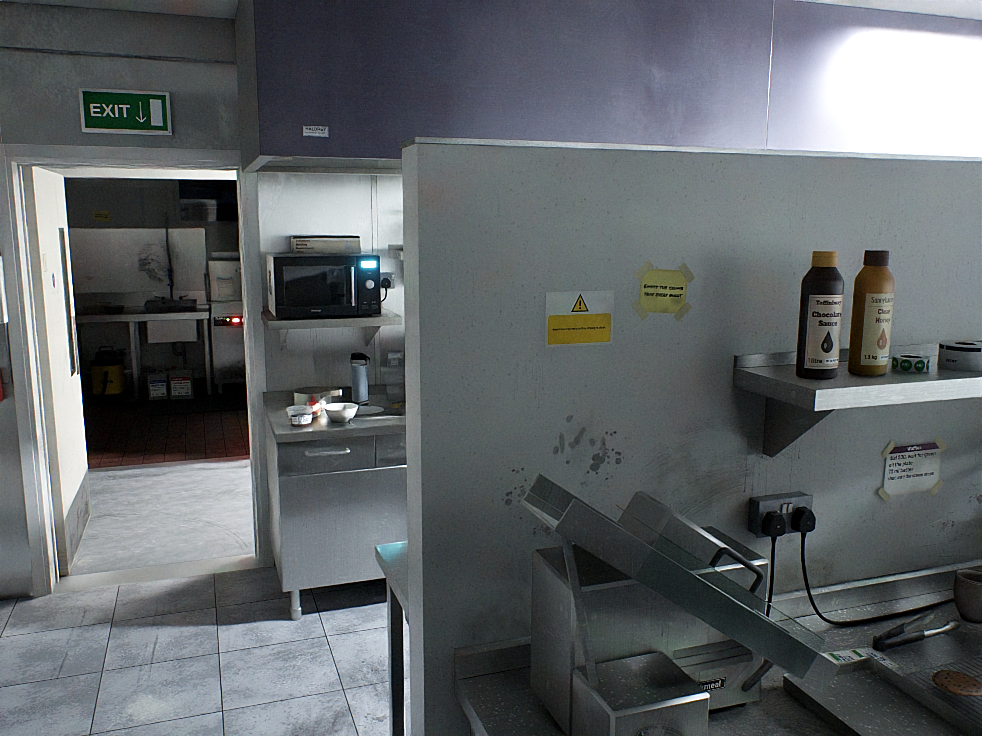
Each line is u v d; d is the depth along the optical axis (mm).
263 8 2924
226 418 7784
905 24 3816
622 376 1740
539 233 1628
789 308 1850
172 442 6942
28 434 3965
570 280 1666
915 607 2019
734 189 1754
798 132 3724
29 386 3944
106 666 3461
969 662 1768
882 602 2045
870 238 1891
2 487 3978
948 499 2105
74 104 3814
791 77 3666
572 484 1744
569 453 1729
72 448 4672
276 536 3968
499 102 3256
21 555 4055
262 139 2994
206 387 9220
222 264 8420
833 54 3717
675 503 1836
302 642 3662
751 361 1823
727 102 3583
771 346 1851
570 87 3341
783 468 1918
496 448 1673
